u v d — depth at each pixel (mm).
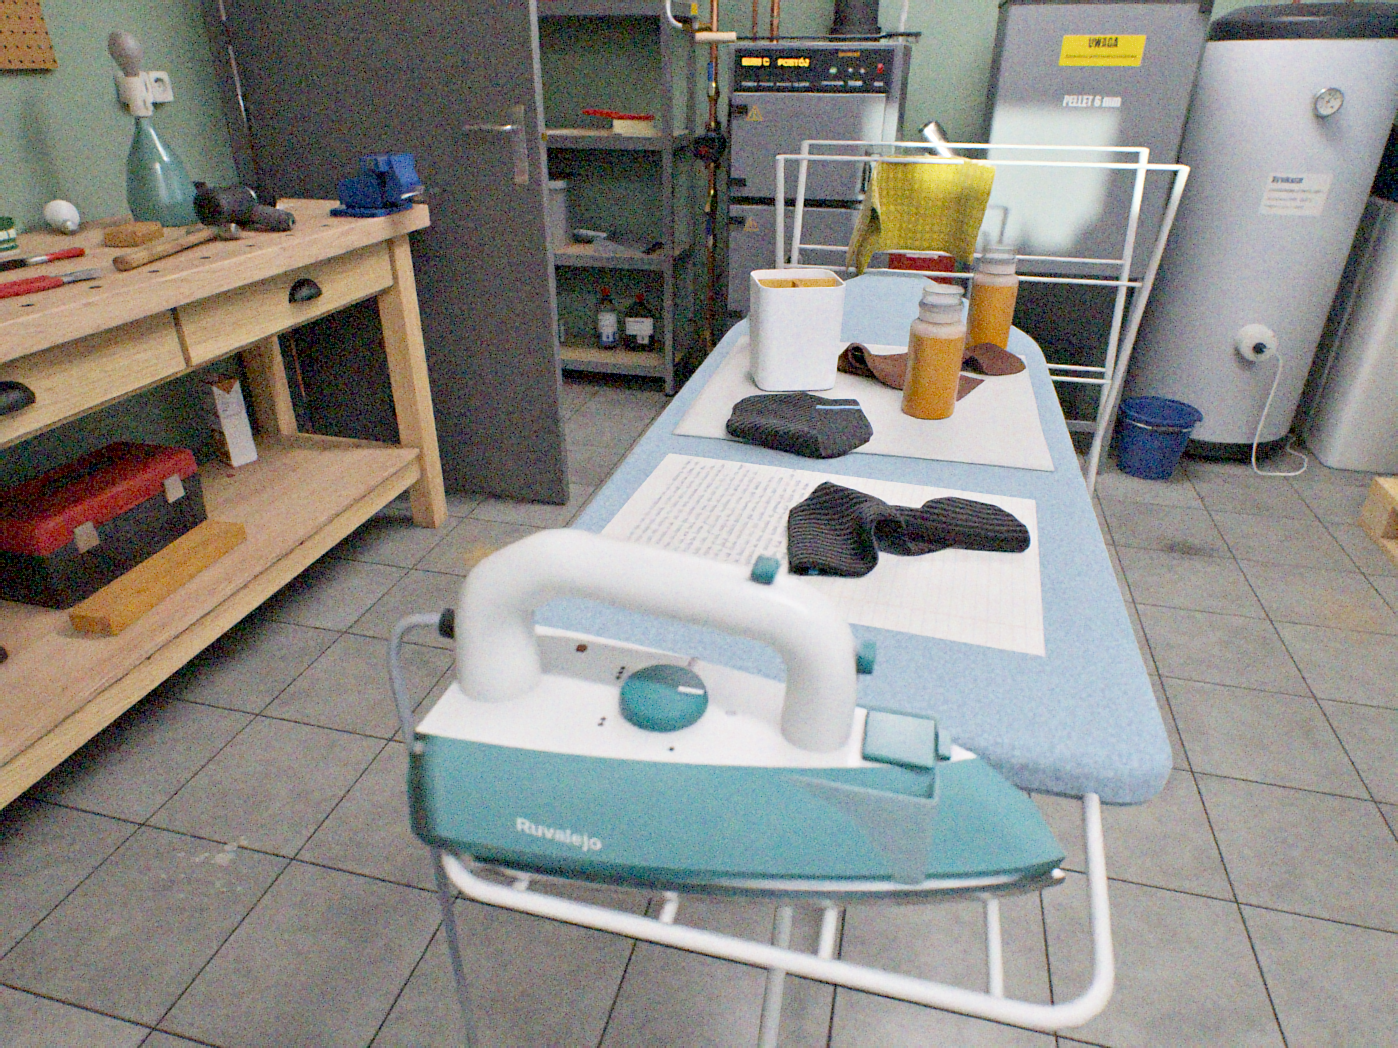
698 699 384
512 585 367
